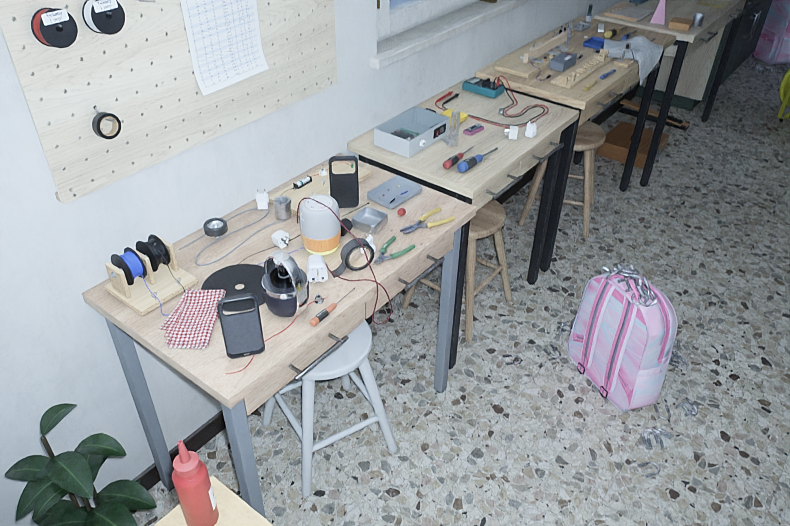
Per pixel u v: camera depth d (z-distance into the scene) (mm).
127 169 1453
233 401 1272
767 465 2048
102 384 1670
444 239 1739
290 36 1686
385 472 2014
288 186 1874
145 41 1368
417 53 2208
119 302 1482
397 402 2237
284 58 1699
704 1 3304
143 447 1883
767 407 2236
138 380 1670
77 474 1320
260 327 1312
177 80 1467
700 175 3520
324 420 2172
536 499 1945
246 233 1707
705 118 4044
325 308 1449
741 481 2001
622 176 3333
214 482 1123
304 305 1423
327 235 1584
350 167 1966
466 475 2008
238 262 1607
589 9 3011
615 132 3721
